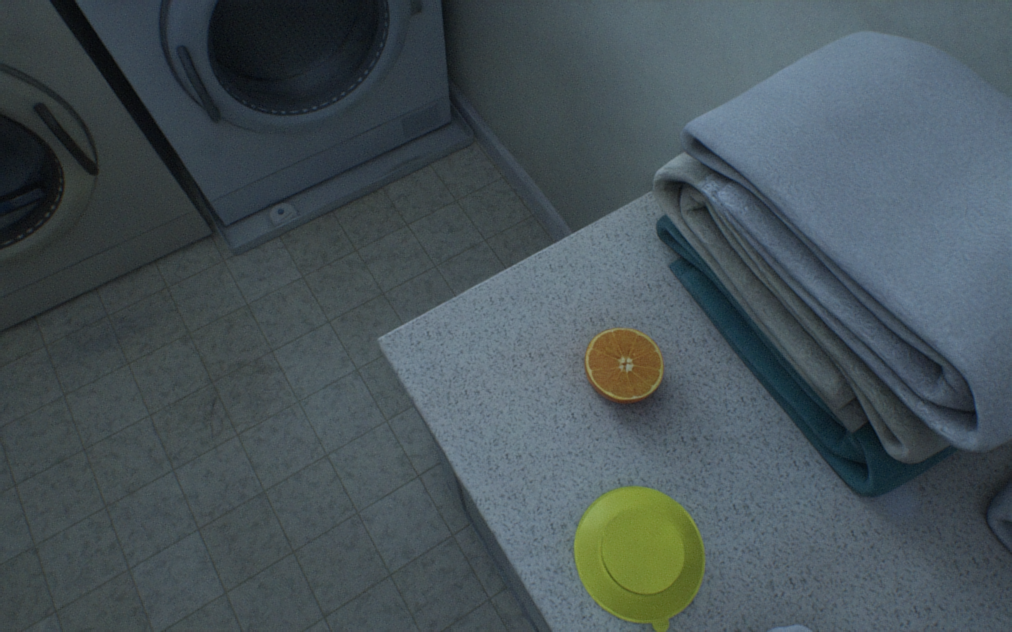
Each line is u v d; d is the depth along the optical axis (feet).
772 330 1.813
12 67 3.753
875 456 1.762
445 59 5.552
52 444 4.922
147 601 4.475
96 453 4.900
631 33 3.519
